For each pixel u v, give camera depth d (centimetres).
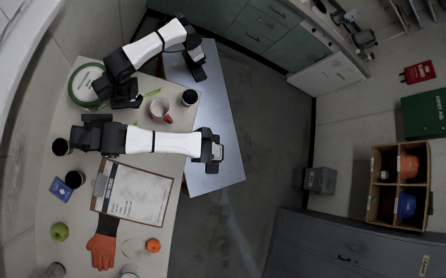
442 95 76.9
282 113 203.4
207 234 150.2
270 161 188.4
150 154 70.5
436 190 80.0
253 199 174.7
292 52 160.0
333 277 102.0
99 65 56.8
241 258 162.0
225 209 160.5
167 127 74.8
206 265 145.7
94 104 55.4
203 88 91.7
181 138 42.1
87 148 36.2
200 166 86.9
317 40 135.3
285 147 200.0
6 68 19.6
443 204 71.9
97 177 58.2
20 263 30.5
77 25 48.5
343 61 145.0
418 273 52.8
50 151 51.5
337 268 102.6
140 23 133.7
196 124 88.2
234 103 176.1
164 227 69.4
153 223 67.2
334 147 184.8
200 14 132.8
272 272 158.4
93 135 35.4
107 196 60.4
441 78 84.0
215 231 153.8
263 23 132.5
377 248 82.9
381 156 126.6
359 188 145.4
